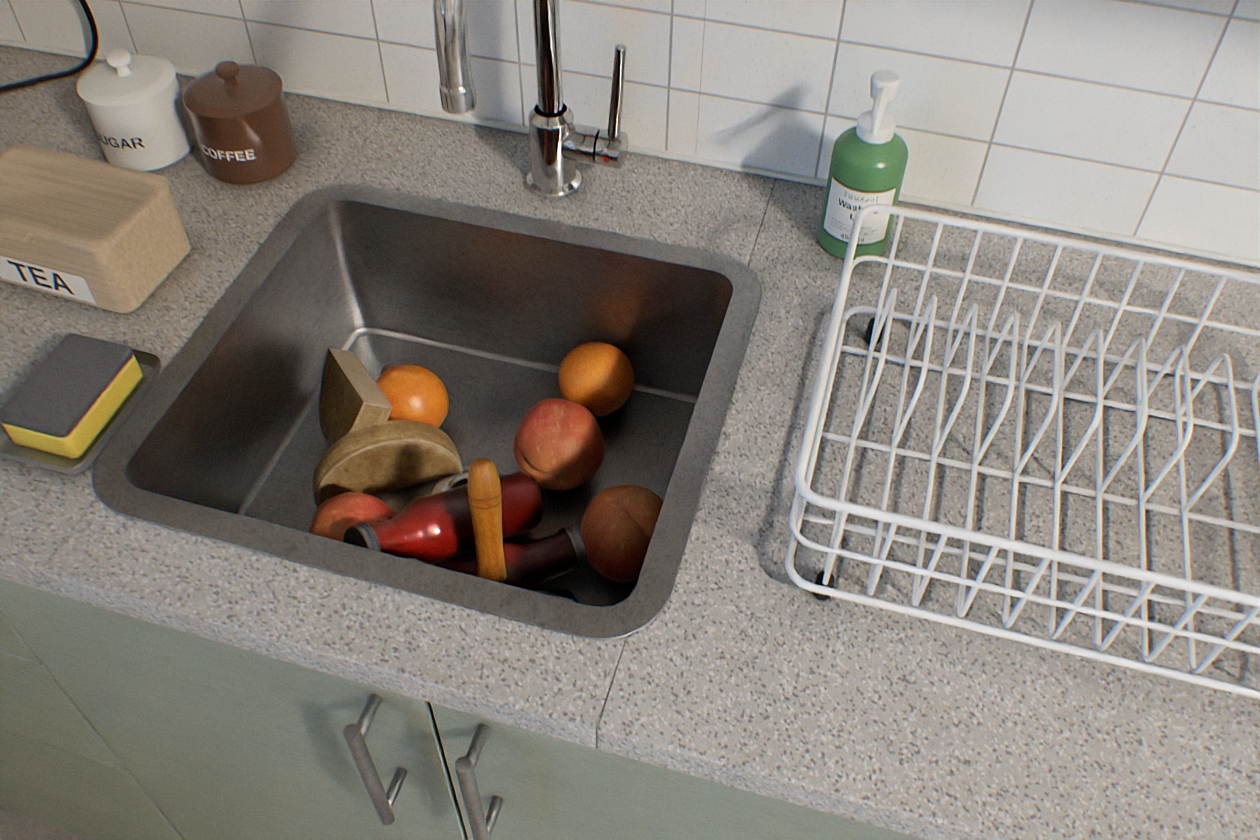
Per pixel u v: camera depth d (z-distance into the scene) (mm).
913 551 783
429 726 805
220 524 791
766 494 816
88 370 844
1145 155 950
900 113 989
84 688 972
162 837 1300
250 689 854
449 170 1074
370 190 1049
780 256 993
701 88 1028
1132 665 698
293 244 1002
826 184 1058
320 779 967
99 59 1202
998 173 1005
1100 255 819
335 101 1152
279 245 995
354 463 982
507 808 886
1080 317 944
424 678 715
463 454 1058
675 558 776
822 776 673
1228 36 856
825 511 806
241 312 941
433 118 1133
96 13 1165
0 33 1225
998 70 933
